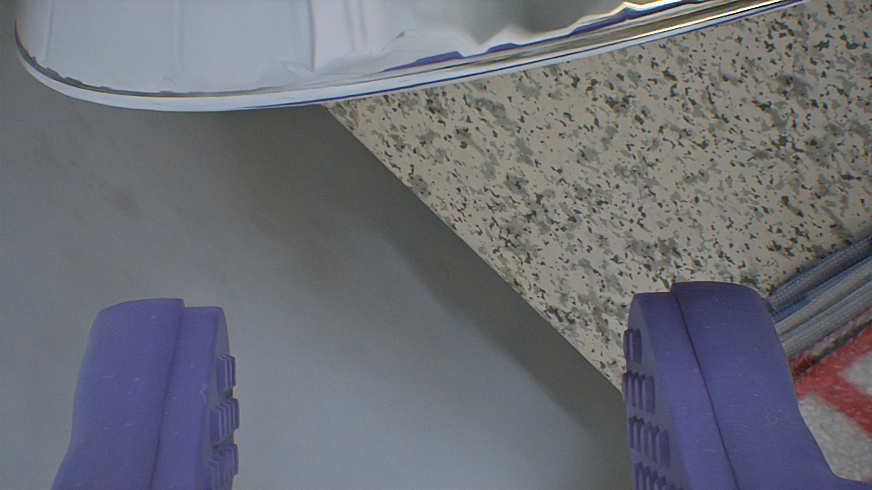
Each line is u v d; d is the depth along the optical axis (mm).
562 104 407
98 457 145
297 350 437
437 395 453
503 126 418
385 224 466
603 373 451
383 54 139
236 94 150
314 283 448
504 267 444
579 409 474
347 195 464
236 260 439
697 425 148
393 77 139
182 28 155
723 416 149
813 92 375
